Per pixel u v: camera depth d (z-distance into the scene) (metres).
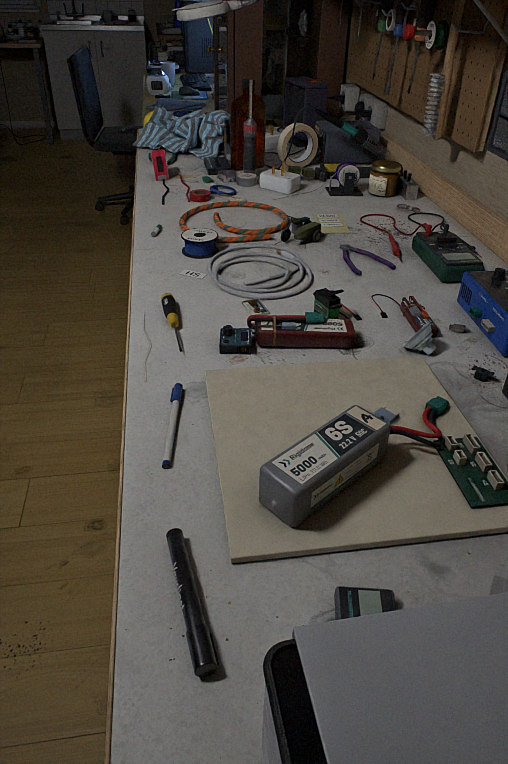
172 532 0.541
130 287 0.982
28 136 5.232
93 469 1.825
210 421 0.697
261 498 0.572
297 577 0.522
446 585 0.518
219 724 0.420
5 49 5.103
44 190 4.022
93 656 1.334
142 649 0.464
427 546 0.552
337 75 1.961
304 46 2.339
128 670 0.450
